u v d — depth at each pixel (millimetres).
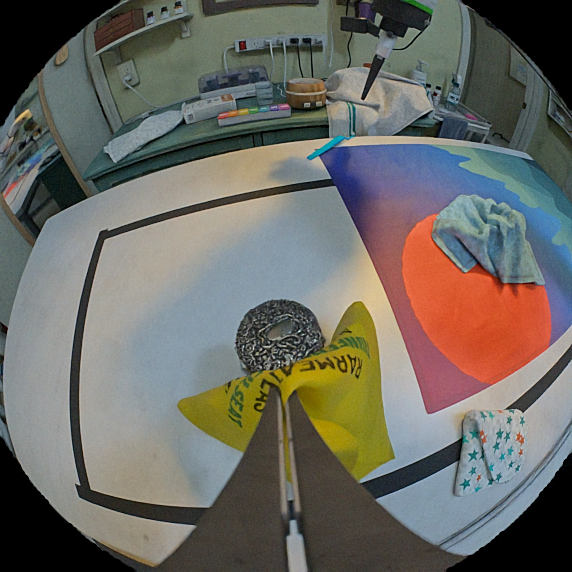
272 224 380
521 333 255
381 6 198
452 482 173
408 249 342
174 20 410
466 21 393
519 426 179
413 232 360
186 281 330
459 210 368
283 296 311
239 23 540
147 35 469
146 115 682
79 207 473
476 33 1031
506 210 300
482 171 473
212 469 203
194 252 358
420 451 201
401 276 318
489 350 251
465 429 197
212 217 398
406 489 180
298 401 86
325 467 51
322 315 295
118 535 128
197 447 216
